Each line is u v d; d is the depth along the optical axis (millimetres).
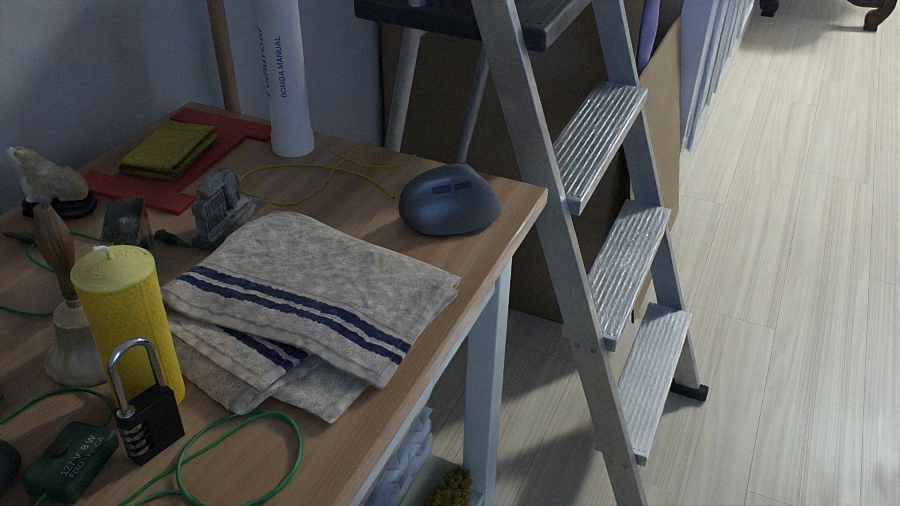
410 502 1233
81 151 1020
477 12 952
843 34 3367
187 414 671
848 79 3002
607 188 1611
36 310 772
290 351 704
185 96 1171
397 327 736
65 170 875
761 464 1547
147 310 612
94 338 623
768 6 3486
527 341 1809
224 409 677
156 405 614
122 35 1033
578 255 1099
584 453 1557
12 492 607
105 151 1057
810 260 2083
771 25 3436
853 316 1907
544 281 1810
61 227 640
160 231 861
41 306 777
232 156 1016
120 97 1057
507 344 1799
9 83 901
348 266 785
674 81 1876
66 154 999
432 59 1612
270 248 806
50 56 942
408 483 1213
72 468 600
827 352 1804
